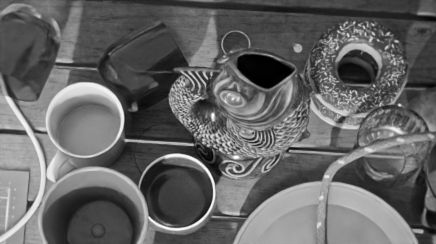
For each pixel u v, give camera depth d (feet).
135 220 3.948
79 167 4.026
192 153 4.085
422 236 4.019
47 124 3.848
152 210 4.001
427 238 4.017
